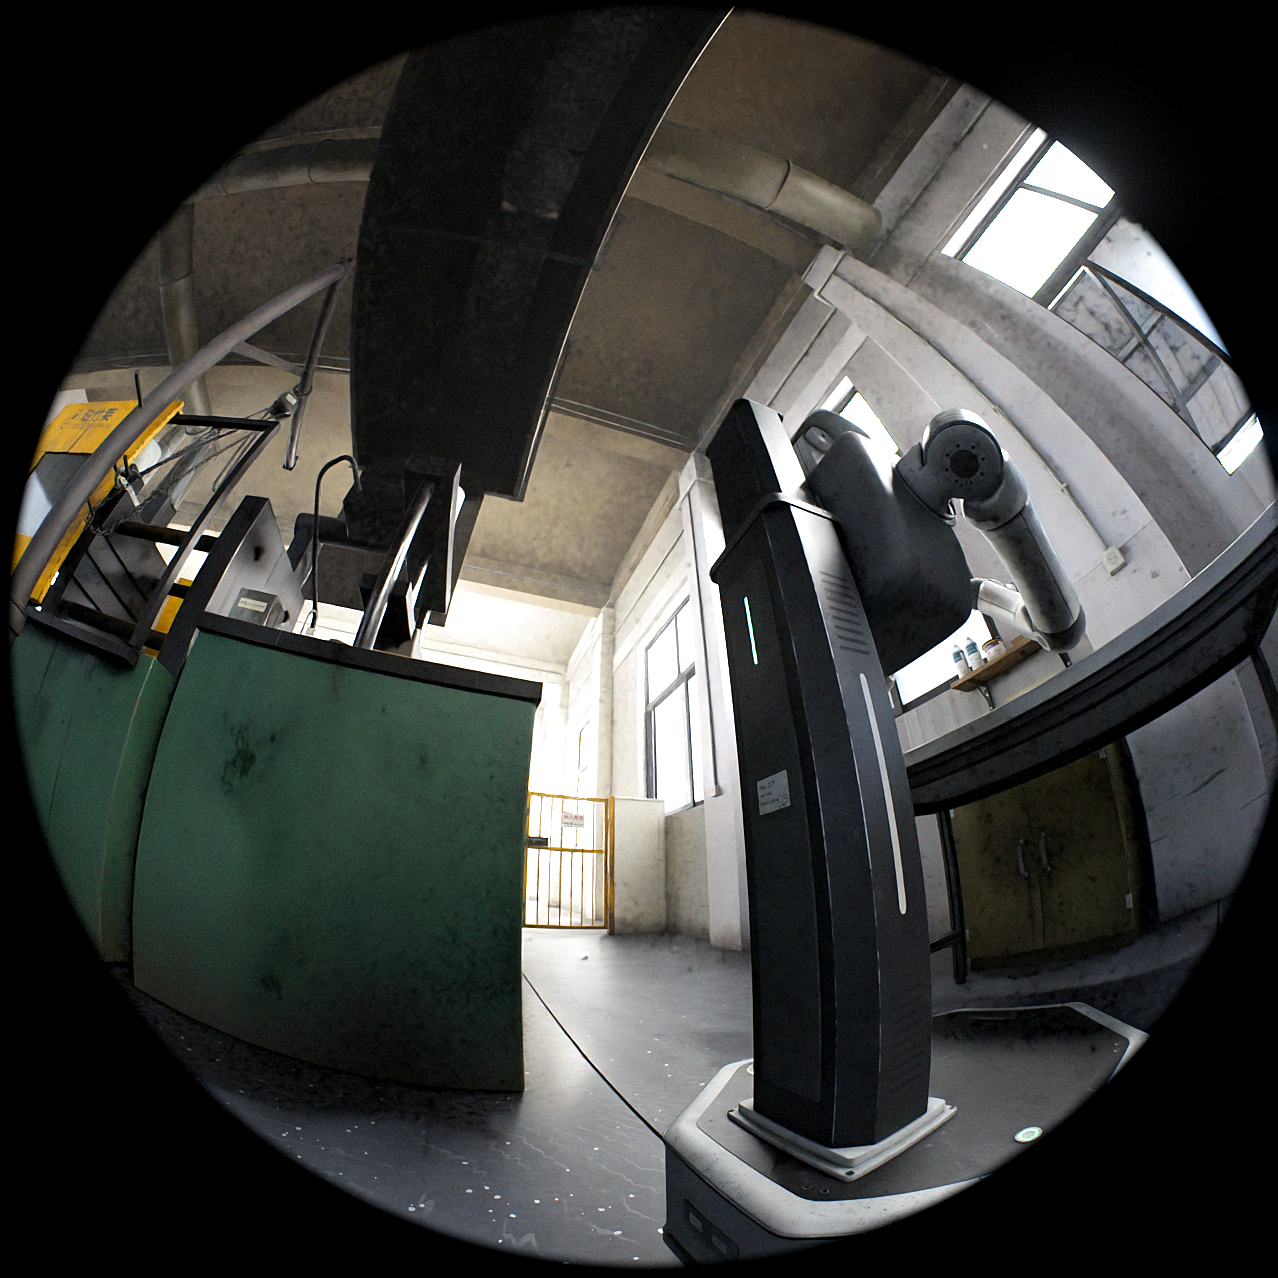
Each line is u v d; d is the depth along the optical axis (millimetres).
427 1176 229
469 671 1080
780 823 351
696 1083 680
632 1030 1092
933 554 451
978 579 796
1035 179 1086
